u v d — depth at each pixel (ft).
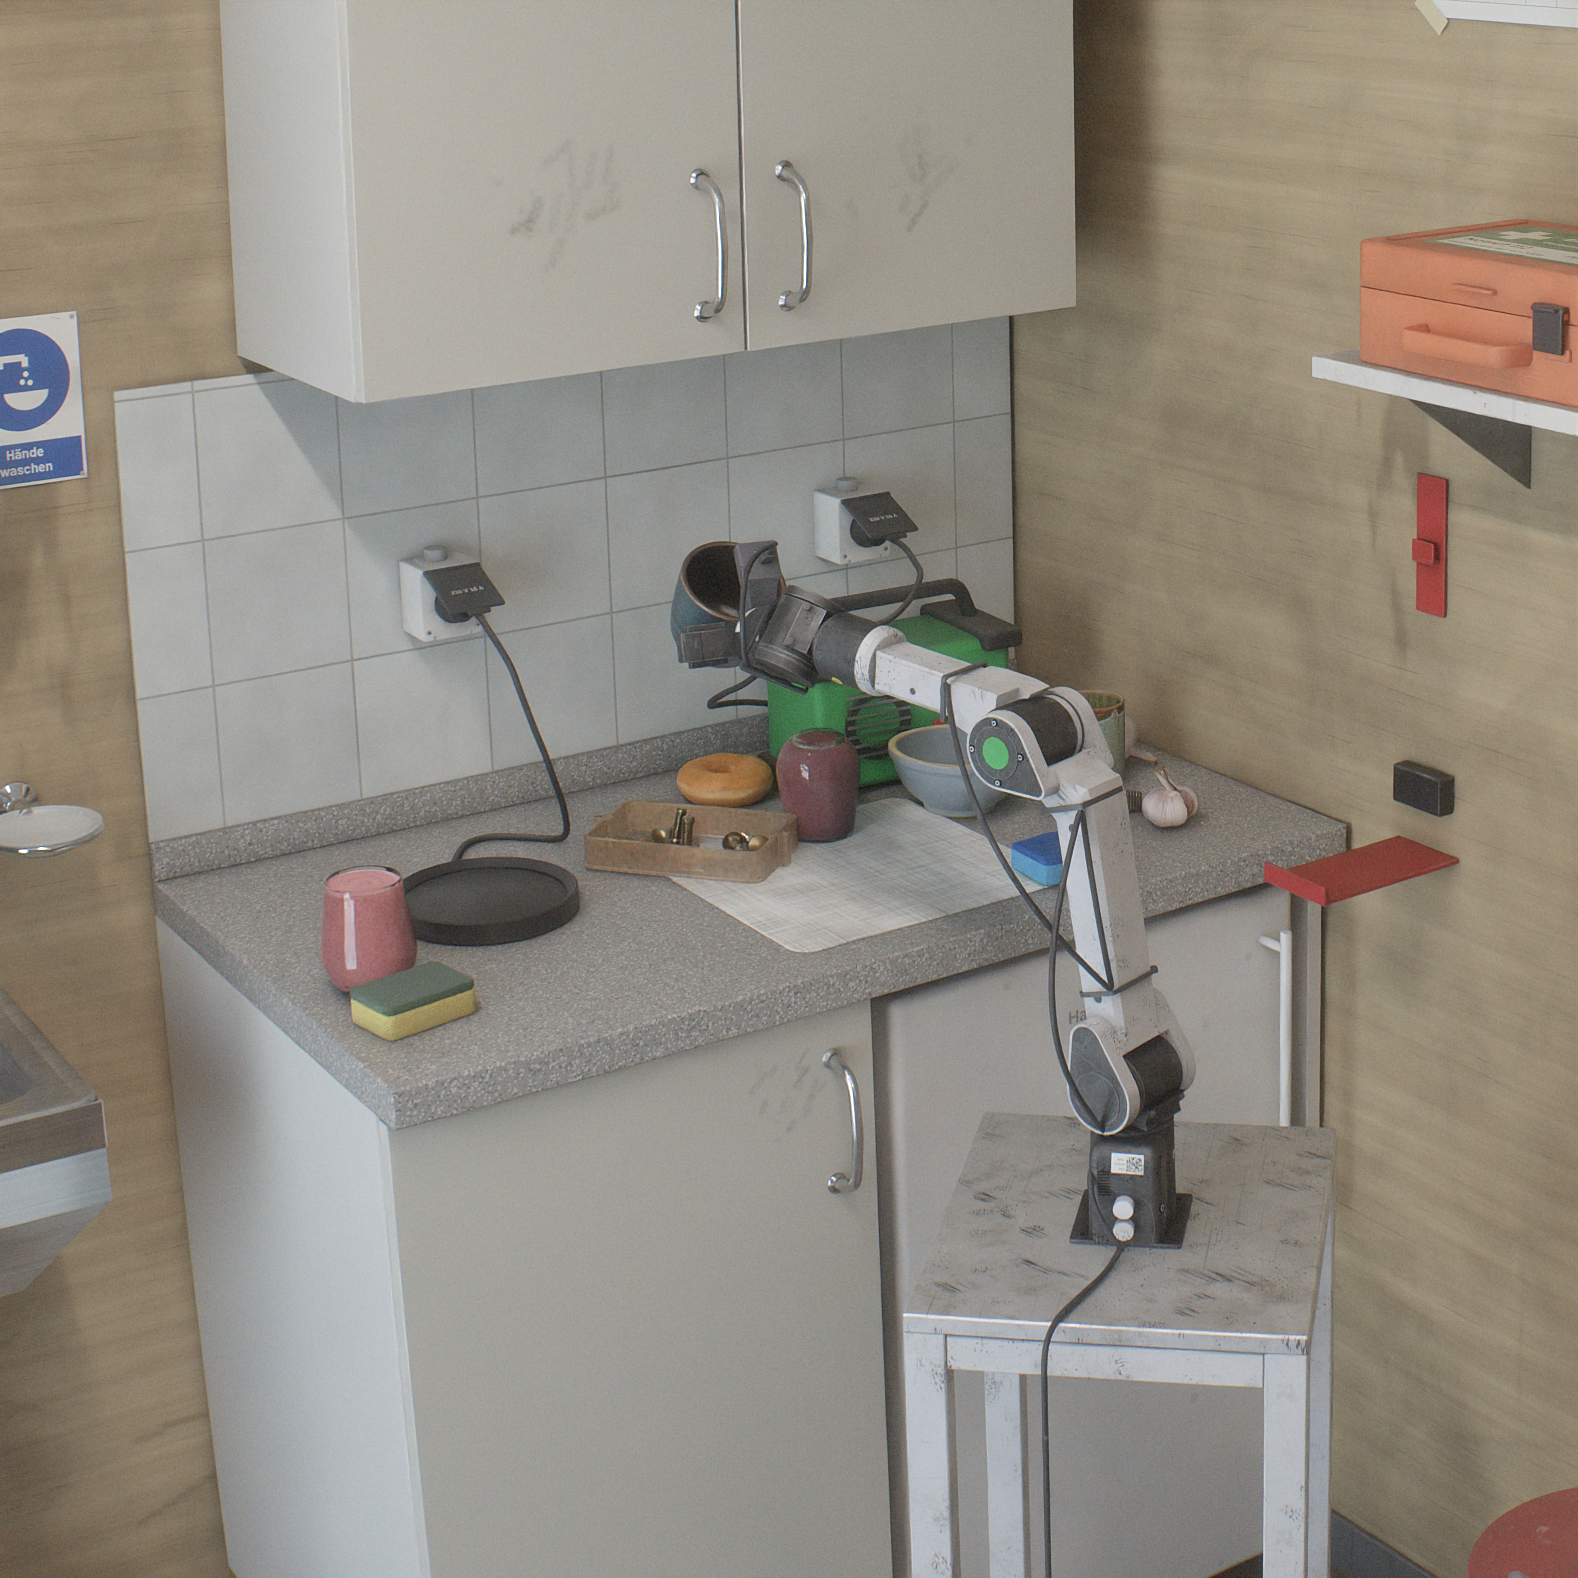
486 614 9.811
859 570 10.741
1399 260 8.220
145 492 9.014
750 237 9.109
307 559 9.383
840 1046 8.623
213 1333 9.287
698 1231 8.379
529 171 8.610
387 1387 7.965
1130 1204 7.290
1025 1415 8.247
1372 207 9.371
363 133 8.268
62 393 8.837
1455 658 9.261
